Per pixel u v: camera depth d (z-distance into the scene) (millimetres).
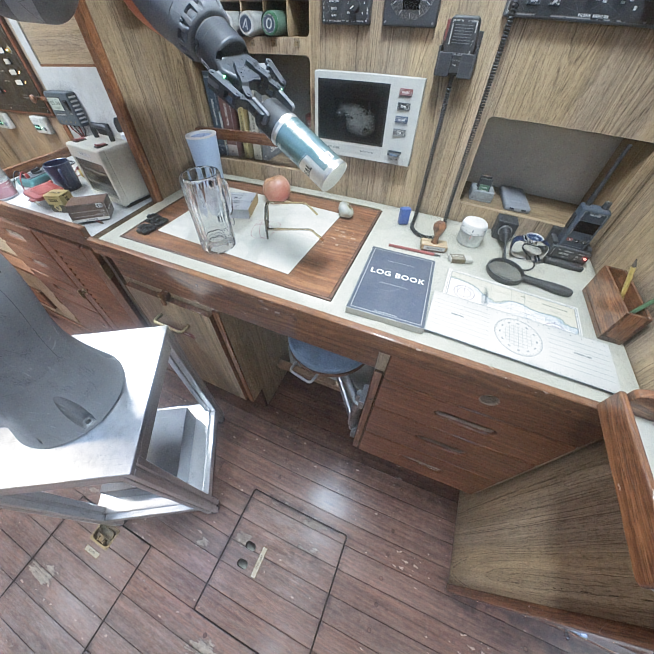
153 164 794
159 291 778
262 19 615
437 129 636
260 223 758
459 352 485
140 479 543
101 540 909
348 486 1050
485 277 623
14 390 445
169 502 875
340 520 974
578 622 396
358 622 794
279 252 670
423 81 579
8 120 1203
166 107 771
